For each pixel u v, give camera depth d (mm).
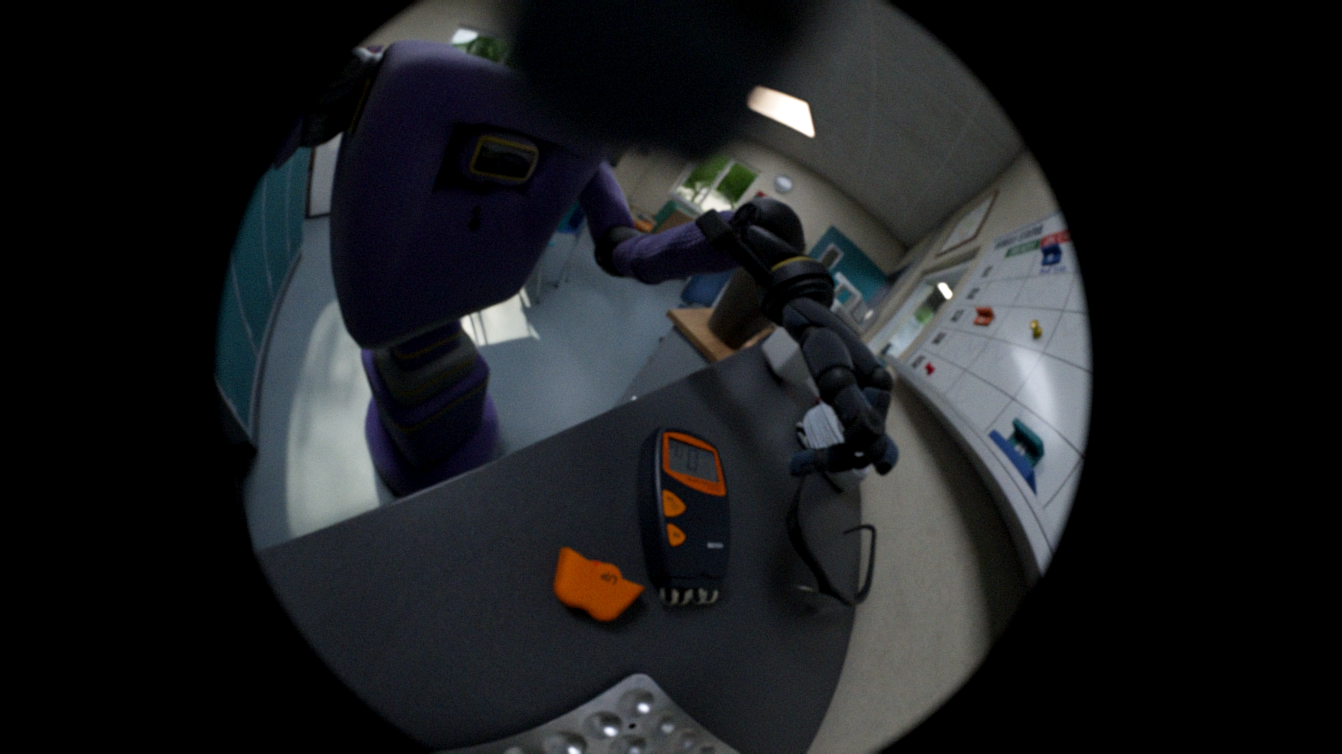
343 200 96
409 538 82
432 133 123
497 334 1358
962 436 175
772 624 144
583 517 152
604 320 2050
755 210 186
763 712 72
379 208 133
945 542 141
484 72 103
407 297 259
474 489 125
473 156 185
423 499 101
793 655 122
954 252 635
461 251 302
